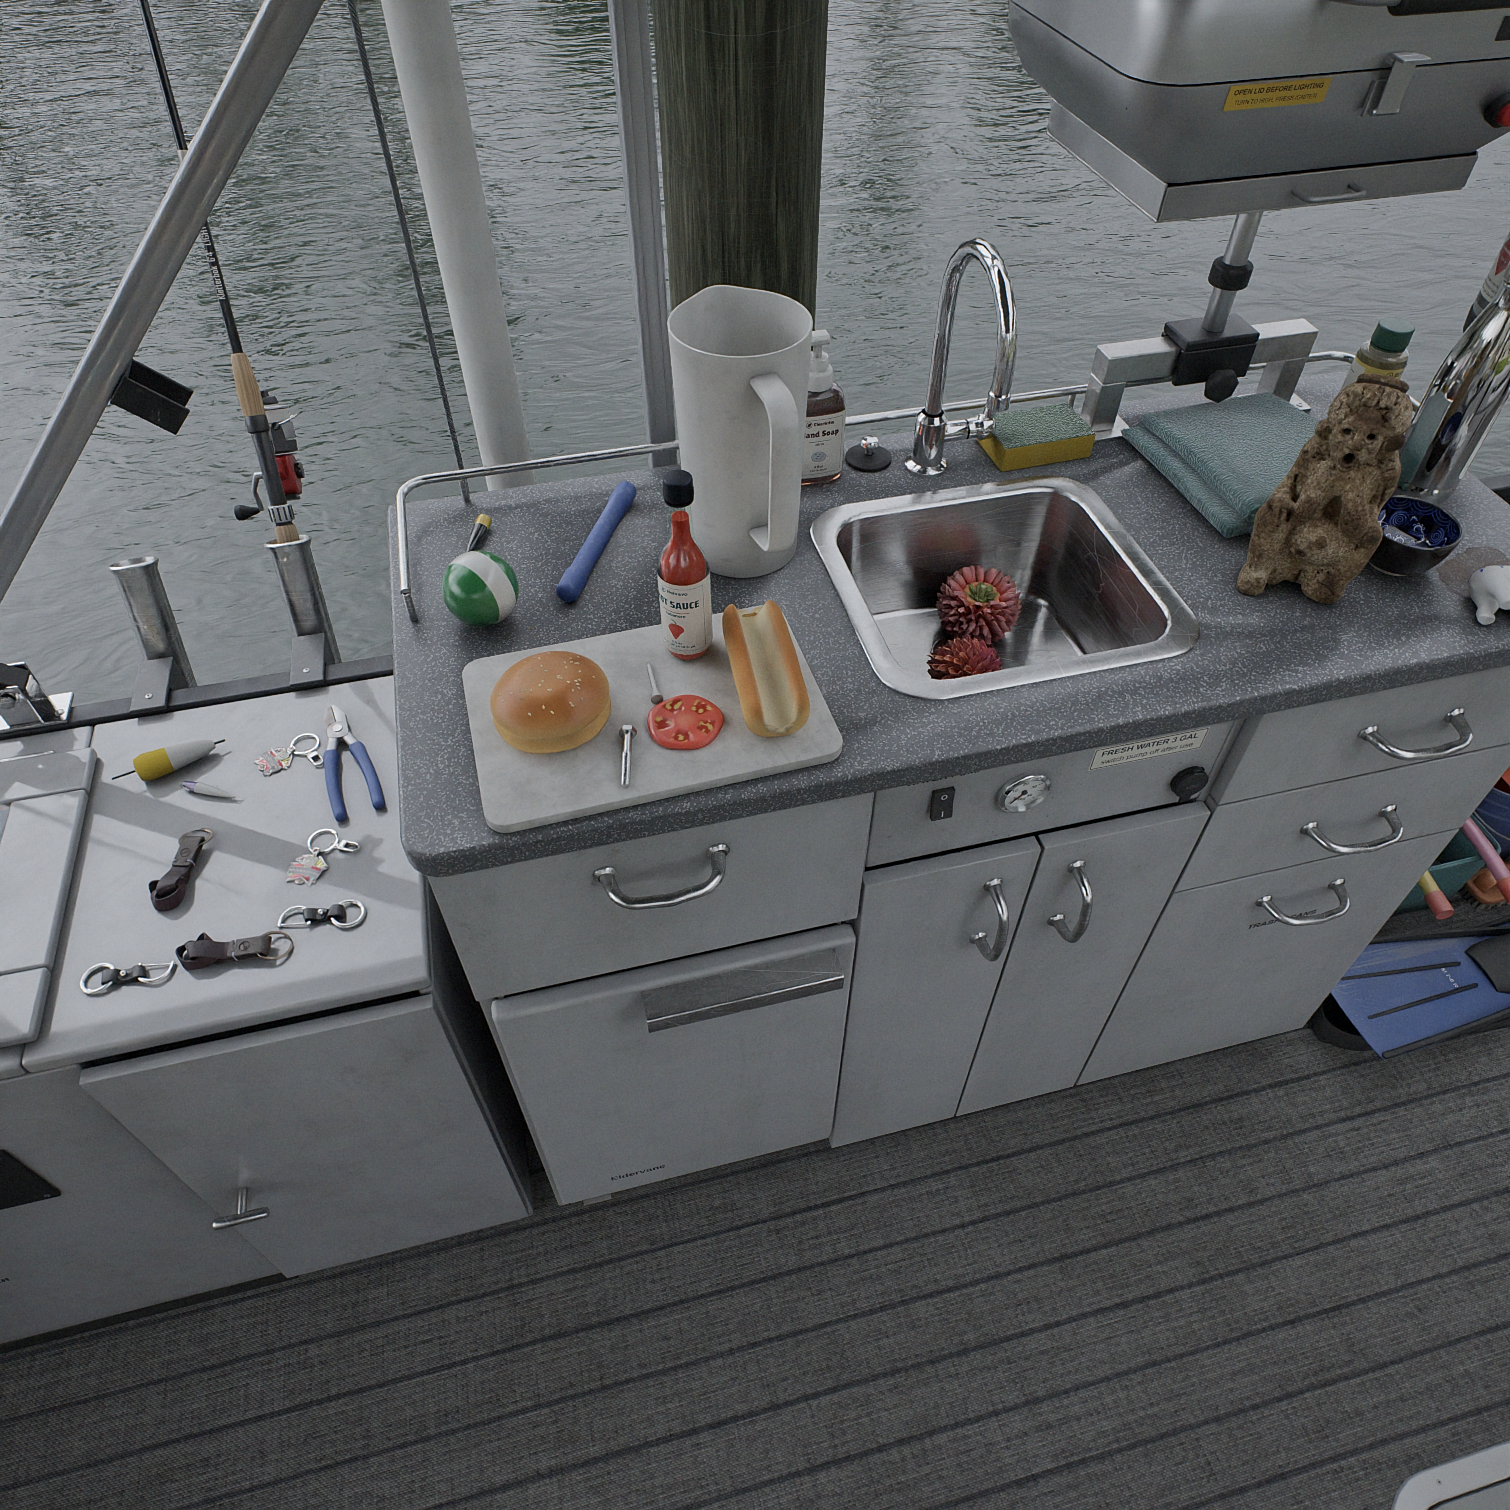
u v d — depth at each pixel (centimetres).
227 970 103.6
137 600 129.3
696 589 89.9
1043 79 104.2
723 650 97.2
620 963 103.1
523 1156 152.3
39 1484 130.9
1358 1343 141.7
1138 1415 136.1
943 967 120.5
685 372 91.0
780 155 133.7
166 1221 125.7
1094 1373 139.3
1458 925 185.4
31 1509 129.3
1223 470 110.7
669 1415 136.0
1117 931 124.9
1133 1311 144.2
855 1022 125.0
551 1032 106.9
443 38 117.5
